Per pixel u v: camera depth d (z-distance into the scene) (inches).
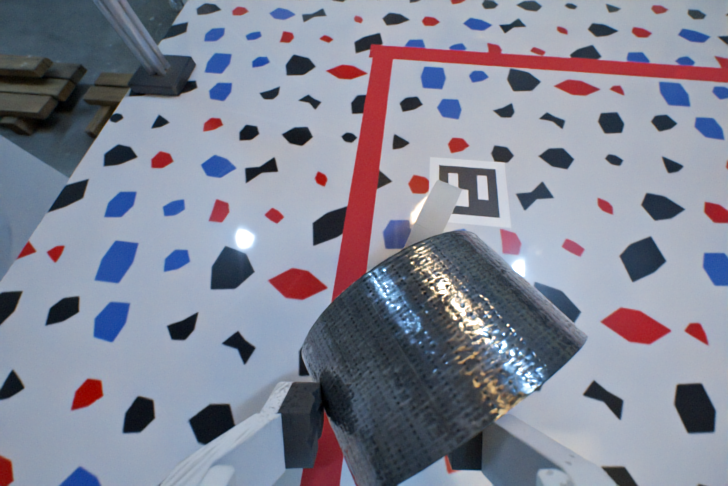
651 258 9.25
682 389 7.72
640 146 11.11
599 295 8.80
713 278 8.94
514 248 9.50
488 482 7.01
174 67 12.93
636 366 7.98
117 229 10.12
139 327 8.71
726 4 14.74
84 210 10.48
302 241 9.77
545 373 2.46
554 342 2.71
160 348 8.45
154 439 7.52
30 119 53.39
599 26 14.23
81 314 8.92
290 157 11.27
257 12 15.37
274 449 2.88
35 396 8.00
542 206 10.12
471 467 2.95
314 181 10.78
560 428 7.43
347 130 11.79
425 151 11.25
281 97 12.66
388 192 10.51
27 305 9.07
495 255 3.71
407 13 15.03
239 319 8.75
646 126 11.52
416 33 14.32
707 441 7.24
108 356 8.39
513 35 14.08
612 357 8.08
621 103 12.06
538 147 11.20
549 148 11.17
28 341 8.62
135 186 10.87
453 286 3.01
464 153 11.16
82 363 8.33
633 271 9.09
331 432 7.49
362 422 2.86
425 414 2.49
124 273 9.44
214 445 2.50
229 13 15.39
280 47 14.10
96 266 9.56
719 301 8.65
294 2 15.68
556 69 13.00
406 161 11.07
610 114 11.83
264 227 10.03
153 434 7.57
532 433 2.54
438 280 3.06
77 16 69.48
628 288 8.87
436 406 2.47
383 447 2.65
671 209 9.96
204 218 10.23
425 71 13.15
